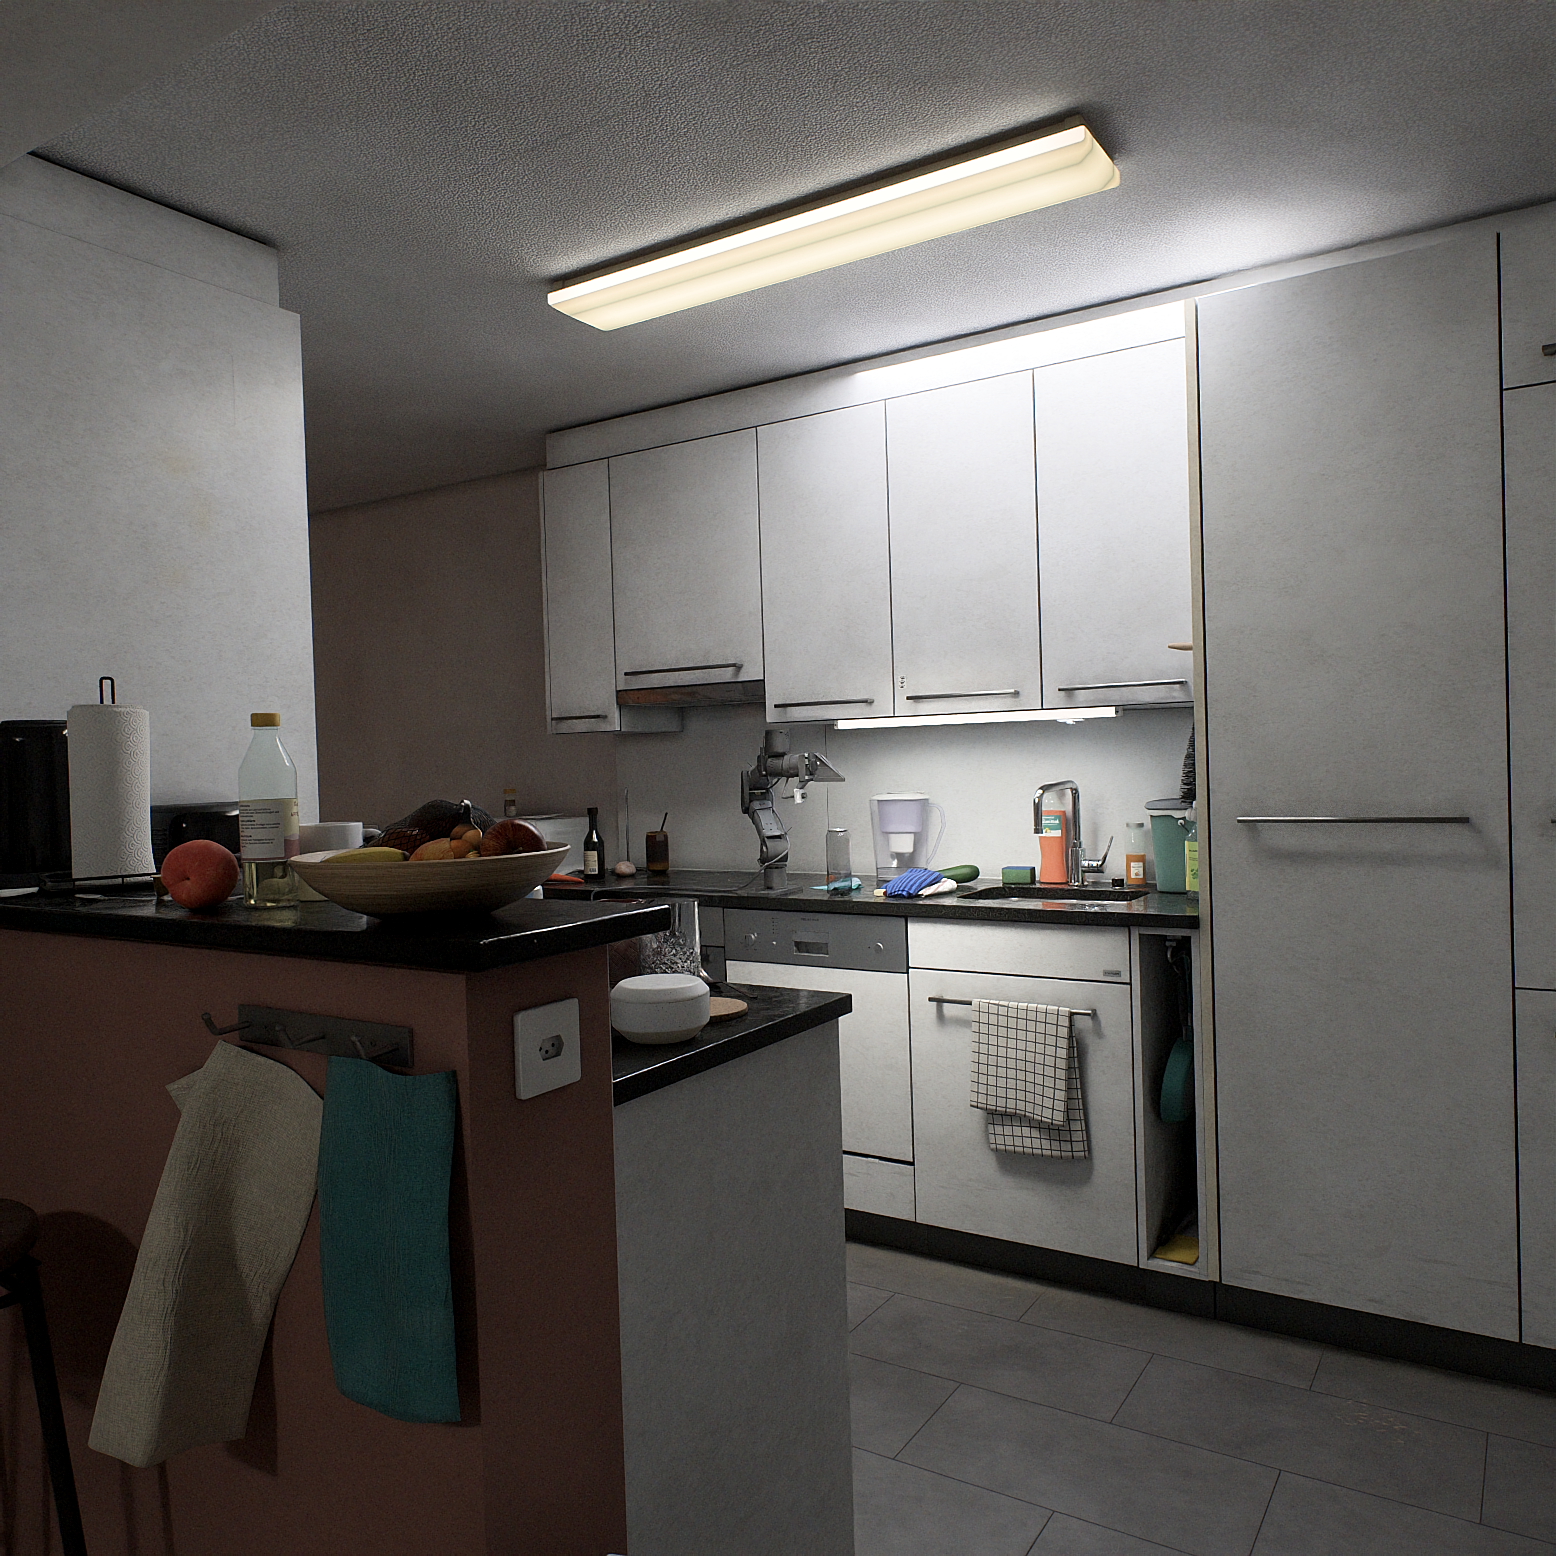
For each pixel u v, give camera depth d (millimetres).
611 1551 1318
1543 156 2246
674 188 2265
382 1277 1176
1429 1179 2361
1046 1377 2420
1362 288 2374
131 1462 1202
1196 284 2787
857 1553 1903
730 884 3502
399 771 4787
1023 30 1803
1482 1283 2318
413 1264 1135
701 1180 1525
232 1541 1390
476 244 2480
